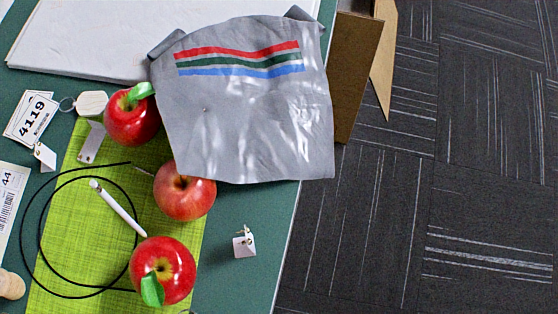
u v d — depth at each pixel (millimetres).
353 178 1432
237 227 552
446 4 1749
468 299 1257
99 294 513
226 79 590
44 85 645
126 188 572
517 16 1736
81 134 606
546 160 1447
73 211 558
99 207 561
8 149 599
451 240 1339
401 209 1386
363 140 1487
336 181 1428
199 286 522
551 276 1269
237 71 599
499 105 1543
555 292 1245
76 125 612
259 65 626
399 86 1575
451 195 1402
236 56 612
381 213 1382
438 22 1705
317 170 597
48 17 689
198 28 665
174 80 559
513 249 1317
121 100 555
